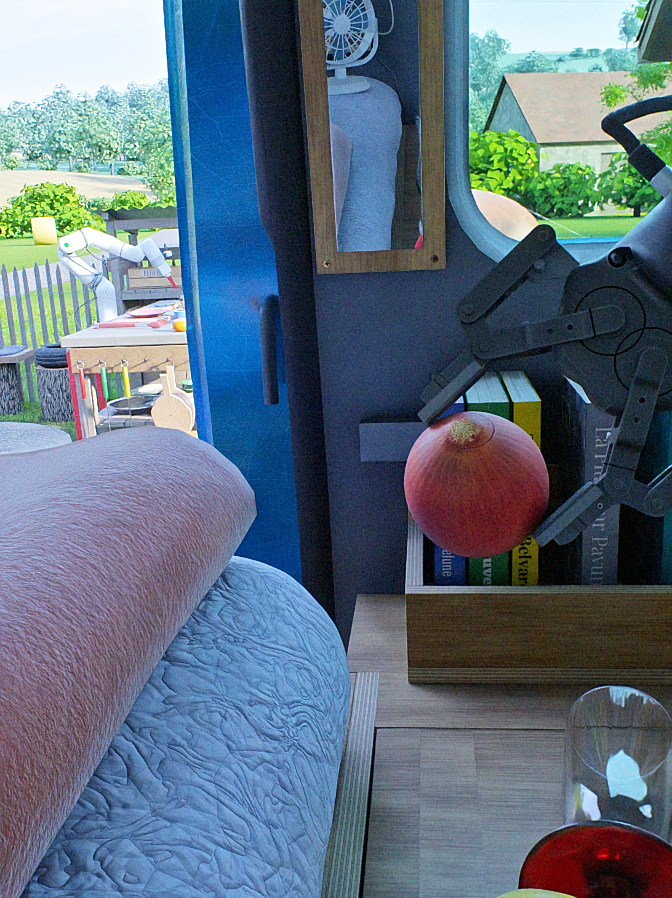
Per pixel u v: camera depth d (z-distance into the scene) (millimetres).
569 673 586
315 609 489
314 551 741
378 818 470
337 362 692
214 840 298
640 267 392
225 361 836
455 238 644
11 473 441
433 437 410
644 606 568
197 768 326
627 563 683
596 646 579
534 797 481
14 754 235
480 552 420
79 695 271
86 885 259
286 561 904
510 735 537
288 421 855
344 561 755
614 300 401
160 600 344
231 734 353
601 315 394
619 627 574
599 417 561
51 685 262
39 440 5452
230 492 452
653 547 603
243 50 684
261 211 729
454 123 618
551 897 318
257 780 338
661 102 425
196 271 811
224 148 755
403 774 505
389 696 586
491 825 461
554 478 693
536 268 407
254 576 478
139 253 4566
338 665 470
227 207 776
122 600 320
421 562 630
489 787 491
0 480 431
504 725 548
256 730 363
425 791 490
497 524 404
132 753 321
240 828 310
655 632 572
